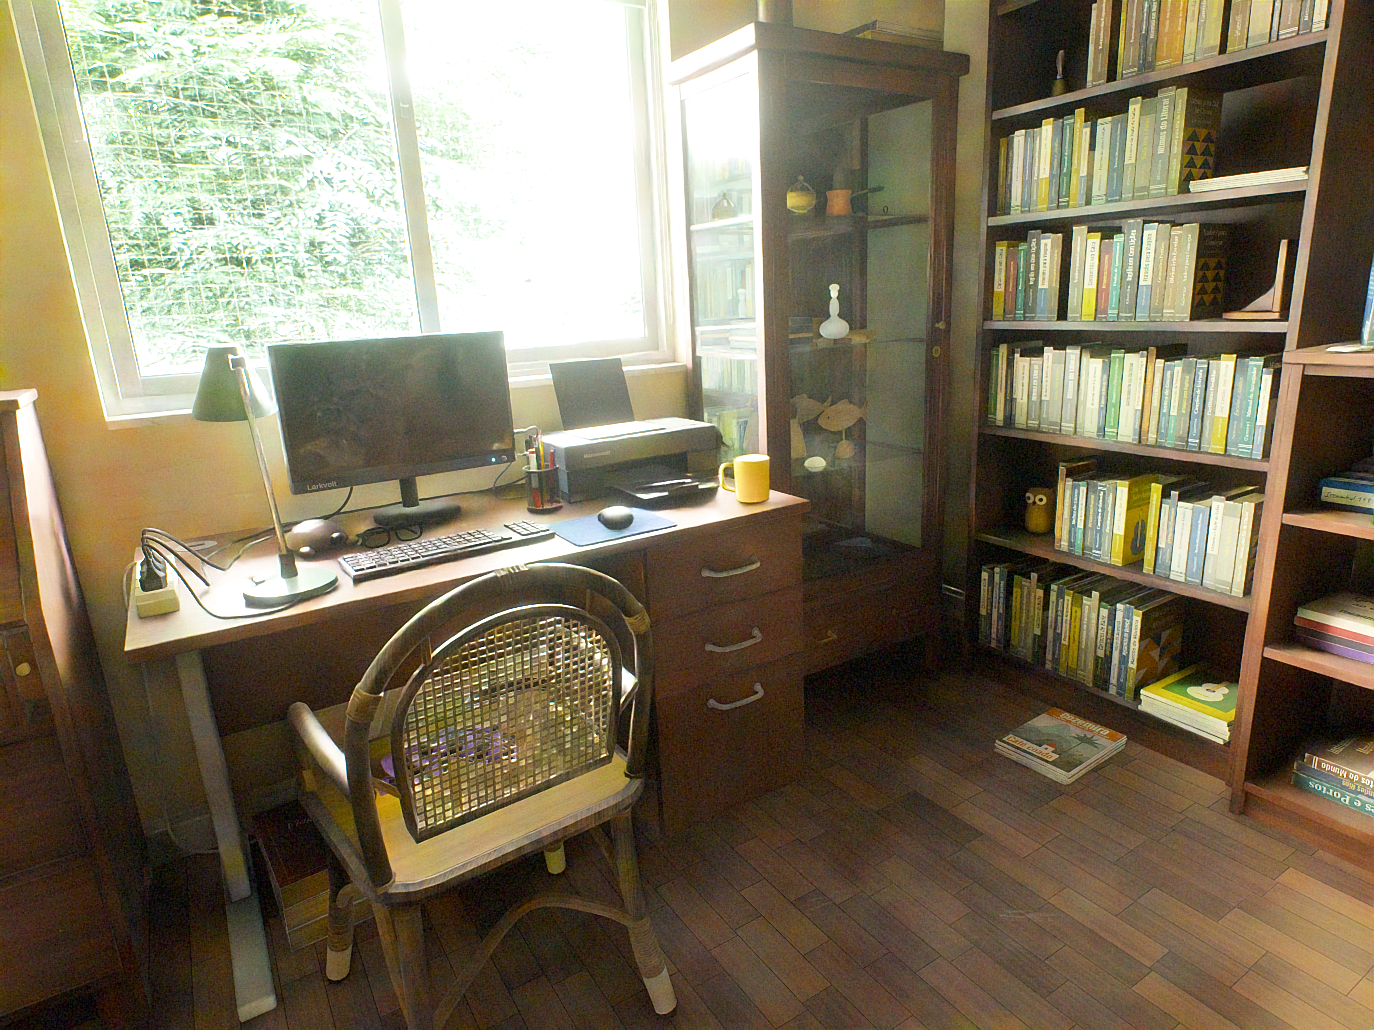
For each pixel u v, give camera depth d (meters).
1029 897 1.669
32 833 1.337
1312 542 1.808
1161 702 2.107
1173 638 2.260
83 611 1.667
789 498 1.887
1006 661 2.501
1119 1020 1.384
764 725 1.947
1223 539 1.933
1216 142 1.931
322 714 2.036
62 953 1.394
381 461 1.816
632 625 1.223
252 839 1.970
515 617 1.093
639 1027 1.414
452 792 1.139
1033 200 2.196
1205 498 2.036
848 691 2.551
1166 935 1.557
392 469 1.835
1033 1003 1.425
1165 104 1.871
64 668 1.360
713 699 1.844
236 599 1.392
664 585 1.715
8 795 1.310
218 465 1.810
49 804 1.342
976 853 1.804
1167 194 1.903
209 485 1.808
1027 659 2.476
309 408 1.717
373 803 1.057
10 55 1.504
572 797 1.293
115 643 1.771
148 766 1.851
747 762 1.941
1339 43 1.565
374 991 1.515
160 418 1.719
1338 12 1.556
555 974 1.534
